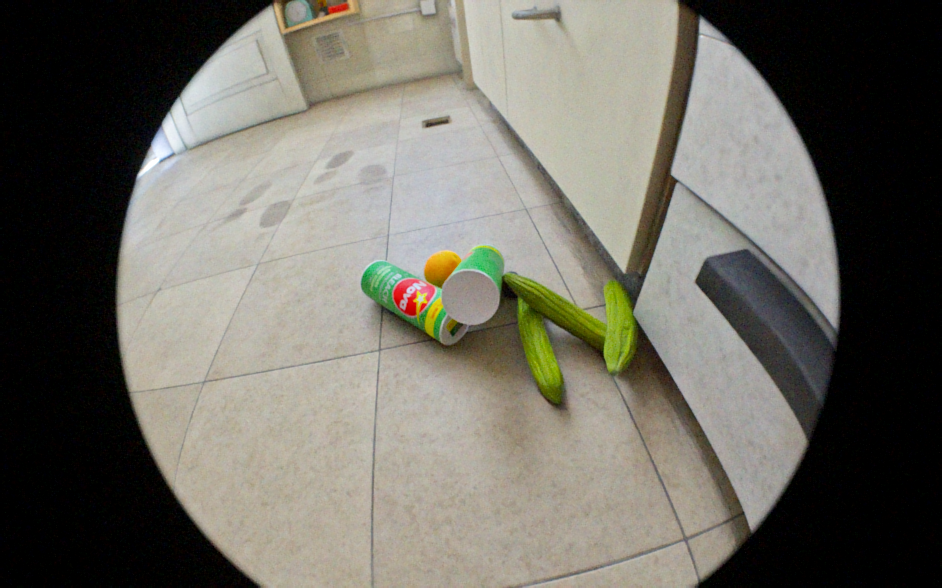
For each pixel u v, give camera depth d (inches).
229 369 18.12
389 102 60.76
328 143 46.81
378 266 19.04
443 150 37.71
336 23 62.62
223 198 38.26
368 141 44.29
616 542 10.40
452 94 58.33
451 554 10.82
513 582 9.97
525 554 10.57
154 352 19.95
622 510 11.12
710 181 7.87
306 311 20.87
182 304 23.43
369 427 14.74
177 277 26.49
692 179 8.54
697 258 9.49
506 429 13.96
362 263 23.79
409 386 16.04
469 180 31.18
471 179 31.28
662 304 11.97
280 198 34.72
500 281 15.15
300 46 64.40
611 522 10.90
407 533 11.46
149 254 31.31
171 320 22.21
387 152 39.82
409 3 62.50
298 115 67.26
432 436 14.12
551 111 18.30
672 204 10.15
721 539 9.62
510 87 26.21
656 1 7.37
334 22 62.37
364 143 43.90
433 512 11.93
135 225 40.11
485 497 12.12
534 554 10.53
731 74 6.06
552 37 15.30
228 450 14.43
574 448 13.01
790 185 5.49
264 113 67.11
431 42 69.31
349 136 47.65
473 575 10.27
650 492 11.38
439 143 39.61
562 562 10.22
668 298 11.50
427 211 27.96
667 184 10.81
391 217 28.02
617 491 11.61
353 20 62.94
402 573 10.48
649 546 10.10
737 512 10.14
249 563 10.64
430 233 25.48
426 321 16.33
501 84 29.17
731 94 6.31
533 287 16.01
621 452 12.62
